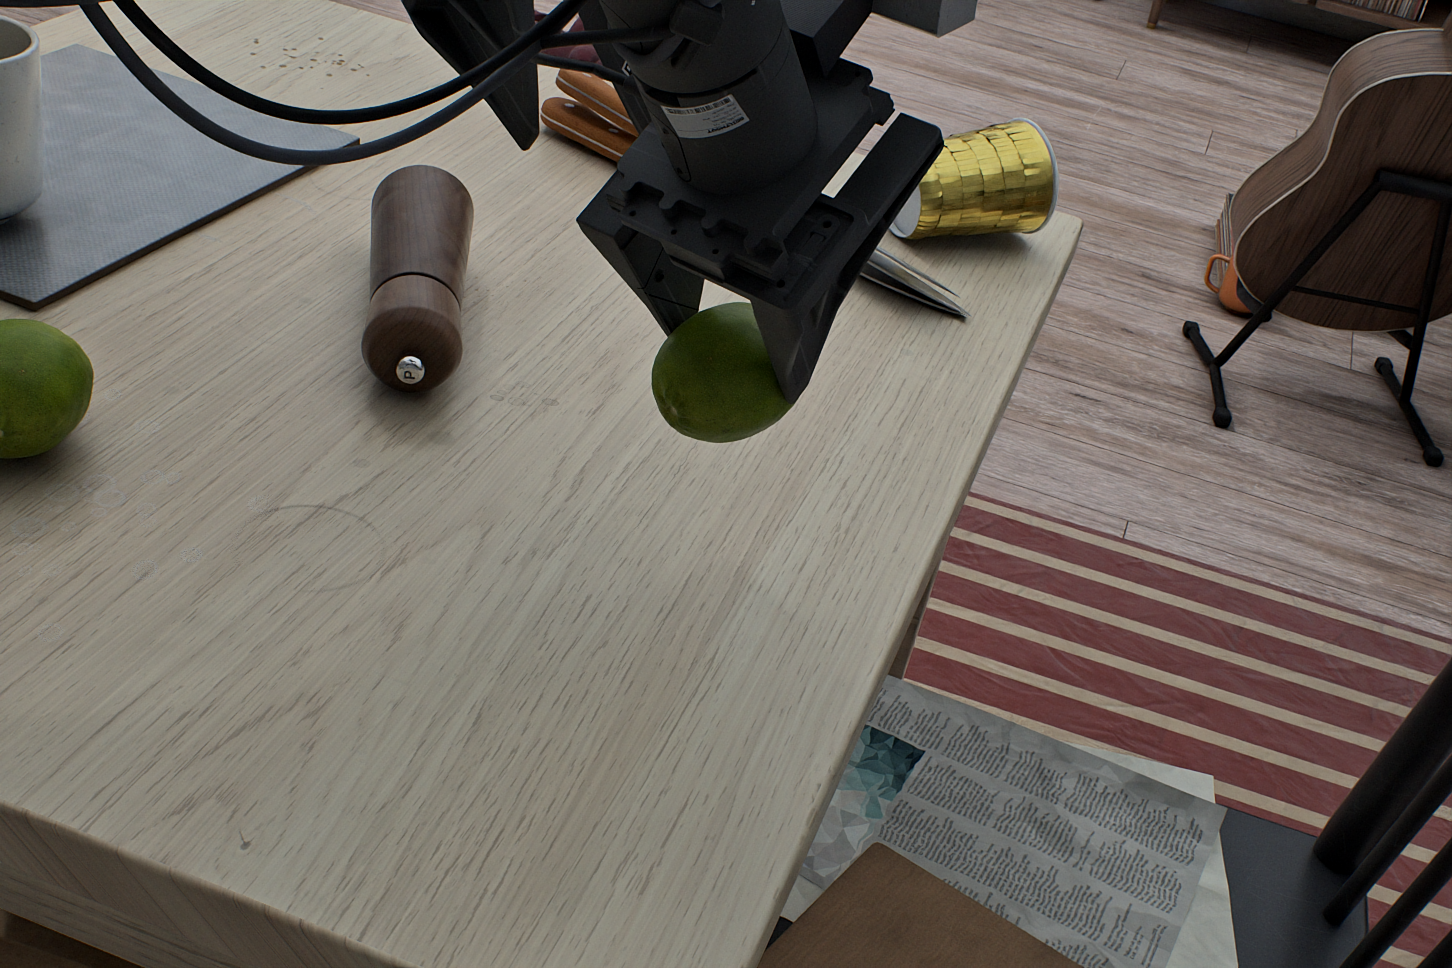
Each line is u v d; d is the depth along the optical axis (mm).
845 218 628
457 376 853
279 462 762
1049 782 1106
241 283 894
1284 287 2562
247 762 603
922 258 1076
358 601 689
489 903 568
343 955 546
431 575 712
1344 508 2423
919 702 1151
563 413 841
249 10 1239
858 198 636
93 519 704
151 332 837
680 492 799
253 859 566
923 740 1118
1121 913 1016
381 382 835
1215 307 2945
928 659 1943
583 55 3215
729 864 602
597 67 659
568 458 807
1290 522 2363
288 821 583
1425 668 2106
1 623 641
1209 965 994
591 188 1077
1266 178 2550
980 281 1062
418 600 697
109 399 781
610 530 763
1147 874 1046
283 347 847
